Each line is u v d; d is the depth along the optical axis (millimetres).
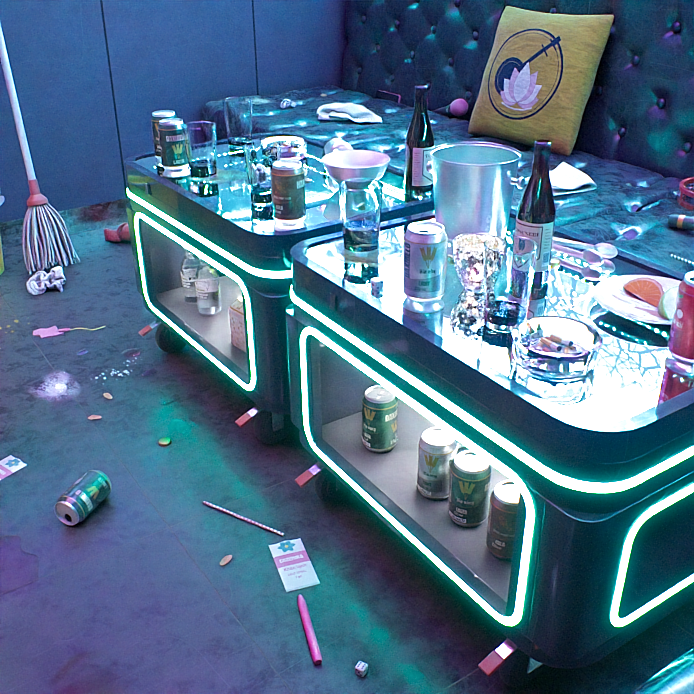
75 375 2124
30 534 1569
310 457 1791
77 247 2966
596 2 2353
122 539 1556
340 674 1271
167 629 1355
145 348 2255
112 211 3145
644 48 2256
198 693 1240
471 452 1324
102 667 1284
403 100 3163
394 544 1538
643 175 2218
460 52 2858
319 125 2778
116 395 2032
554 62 2357
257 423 1788
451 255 1427
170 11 2972
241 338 1870
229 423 1915
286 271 1556
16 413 1961
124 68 2959
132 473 1743
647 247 1718
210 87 3175
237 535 1565
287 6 3225
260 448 1823
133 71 2982
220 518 1610
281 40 3267
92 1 2805
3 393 2045
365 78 3338
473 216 1455
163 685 1253
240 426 1756
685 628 1341
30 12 2707
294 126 2818
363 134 2666
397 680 1259
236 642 1330
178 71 3078
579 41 2315
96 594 1427
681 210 1933
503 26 2525
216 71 3164
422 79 3065
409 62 3107
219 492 1683
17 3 2673
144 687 1250
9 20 2680
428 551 1288
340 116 2813
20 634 1344
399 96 3171
